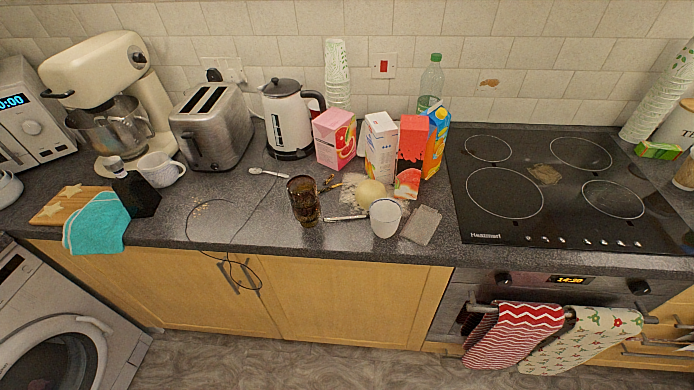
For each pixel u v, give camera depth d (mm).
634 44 888
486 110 1086
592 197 832
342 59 845
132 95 978
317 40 966
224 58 1026
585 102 1030
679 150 919
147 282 1032
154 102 1004
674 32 855
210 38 991
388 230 707
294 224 802
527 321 793
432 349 1239
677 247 711
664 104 903
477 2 851
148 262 924
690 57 818
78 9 959
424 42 941
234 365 1388
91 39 859
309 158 998
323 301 1009
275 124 915
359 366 1372
